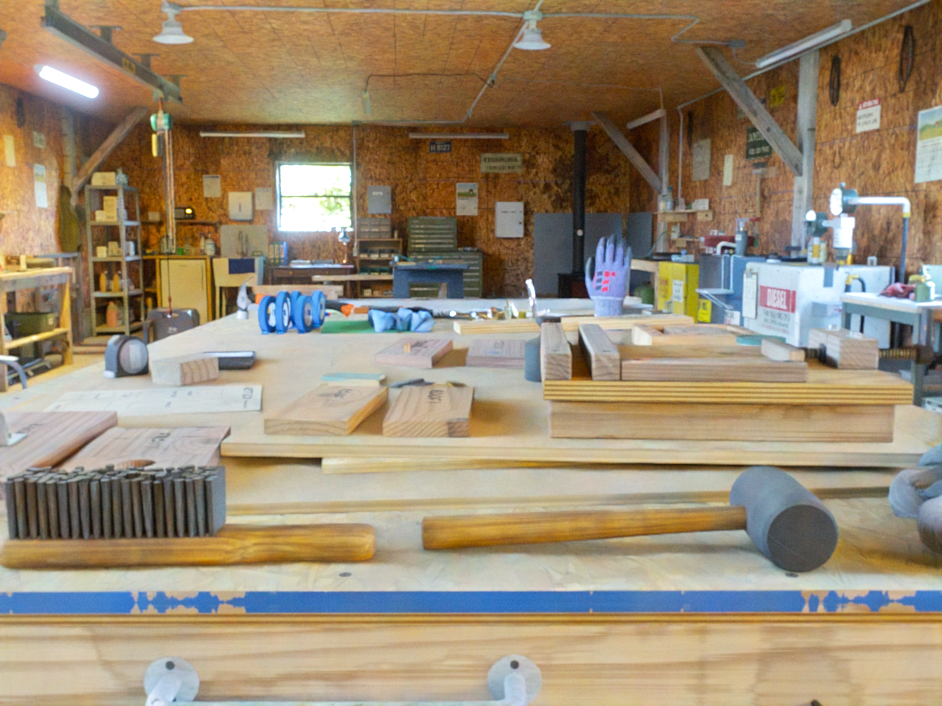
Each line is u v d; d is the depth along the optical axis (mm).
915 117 5530
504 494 884
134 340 1590
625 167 12289
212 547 719
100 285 10459
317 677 694
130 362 1582
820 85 6760
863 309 4763
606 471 968
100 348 9453
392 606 681
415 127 11987
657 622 690
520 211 12092
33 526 715
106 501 713
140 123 11667
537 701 698
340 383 1328
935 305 4243
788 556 706
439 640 691
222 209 11917
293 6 5527
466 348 1764
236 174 11874
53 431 1071
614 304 2357
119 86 8636
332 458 978
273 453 986
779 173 7500
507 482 926
